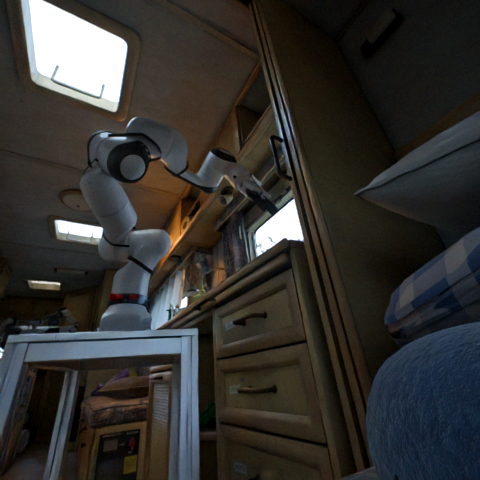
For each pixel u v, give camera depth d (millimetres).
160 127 738
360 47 1065
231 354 691
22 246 2757
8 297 4078
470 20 750
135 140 696
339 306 408
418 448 85
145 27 1142
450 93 764
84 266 3327
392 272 507
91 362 881
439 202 288
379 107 971
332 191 539
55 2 1031
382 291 460
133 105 1457
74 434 2594
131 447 1273
